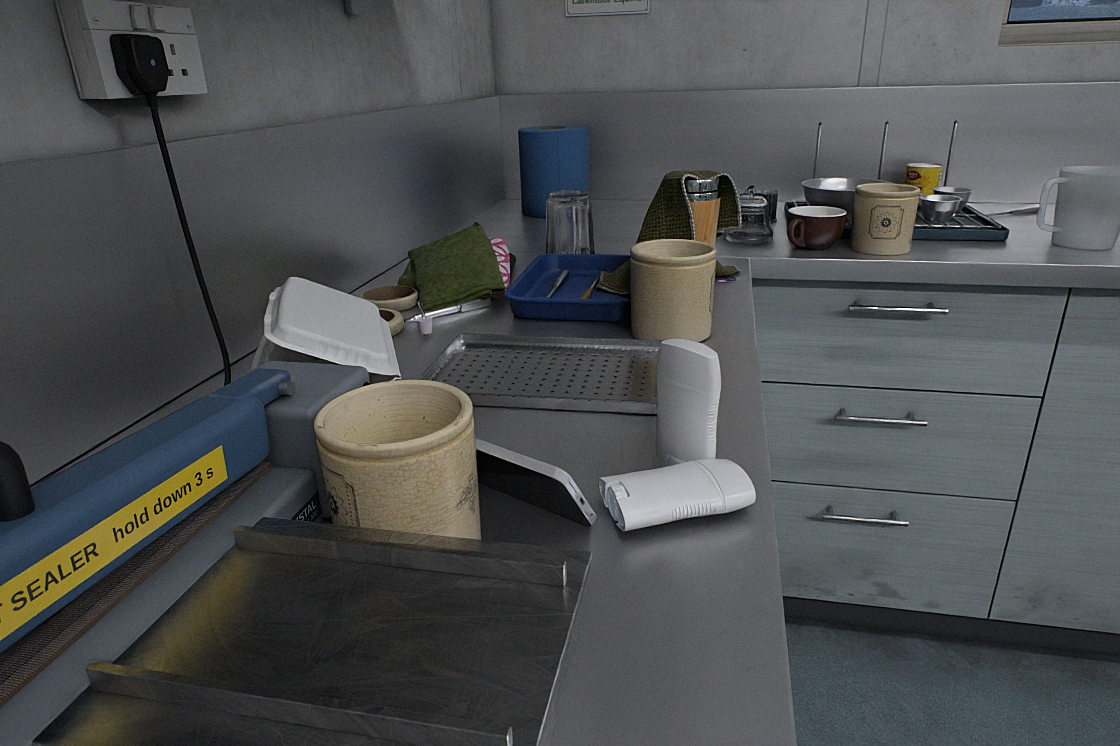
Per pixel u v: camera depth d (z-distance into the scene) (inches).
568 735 15.44
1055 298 51.29
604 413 29.71
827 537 62.32
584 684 16.70
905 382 55.79
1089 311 51.16
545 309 40.40
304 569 17.04
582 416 29.51
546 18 72.07
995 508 58.19
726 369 33.63
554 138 65.50
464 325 40.44
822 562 63.36
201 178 33.07
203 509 19.43
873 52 67.40
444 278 43.97
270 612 15.71
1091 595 59.35
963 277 50.35
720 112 71.58
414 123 55.28
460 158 65.31
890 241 51.79
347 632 15.08
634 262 36.21
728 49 69.79
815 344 56.10
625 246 57.06
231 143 34.94
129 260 29.29
